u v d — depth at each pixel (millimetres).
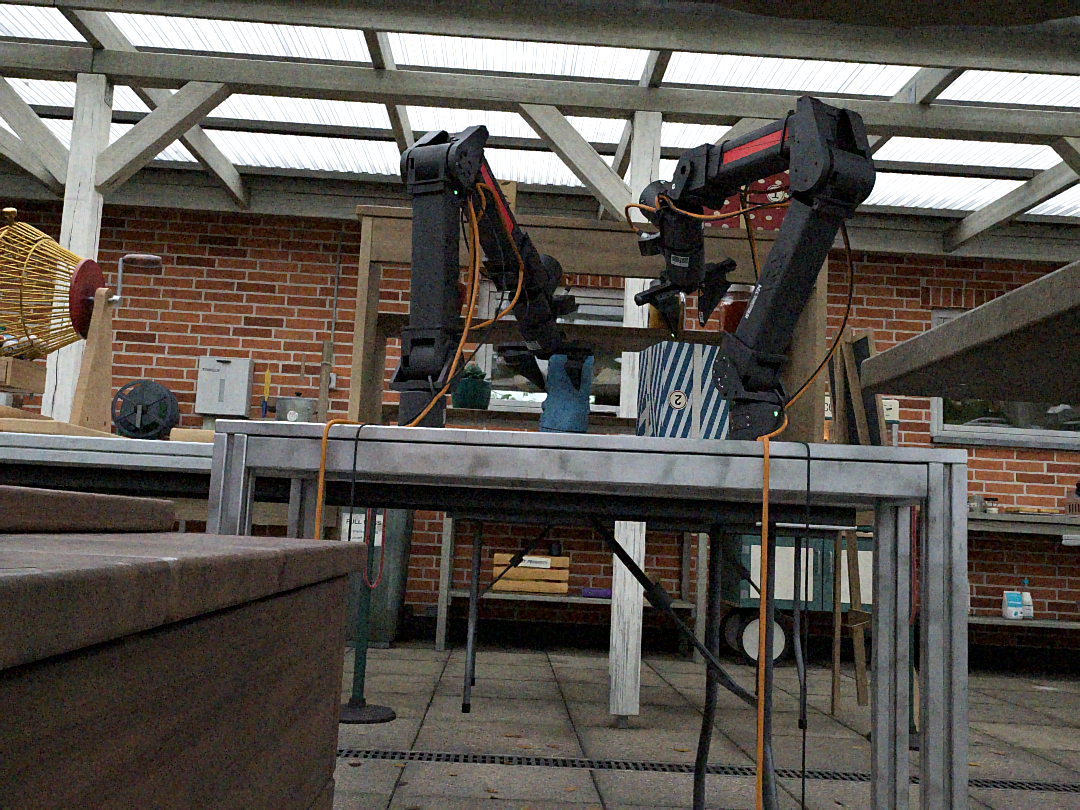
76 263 1823
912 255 6019
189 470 1589
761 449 1150
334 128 4771
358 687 3414
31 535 383
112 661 230
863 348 3952
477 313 6105
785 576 5402
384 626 5331
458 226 1396
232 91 3711
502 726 3379
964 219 5571
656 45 3380
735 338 1307
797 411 1851
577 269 1762
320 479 1164
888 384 573
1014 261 6048
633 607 3478
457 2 3372
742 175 1364
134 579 218
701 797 2213
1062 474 6125
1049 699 4776
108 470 1620
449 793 2495
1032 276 6261
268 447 1219
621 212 3643
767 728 1716
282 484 1628
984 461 6114
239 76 3646
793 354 1898
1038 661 5980
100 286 1903
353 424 1227
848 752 3260
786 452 1146
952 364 503
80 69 3627
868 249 5827
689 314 6152
